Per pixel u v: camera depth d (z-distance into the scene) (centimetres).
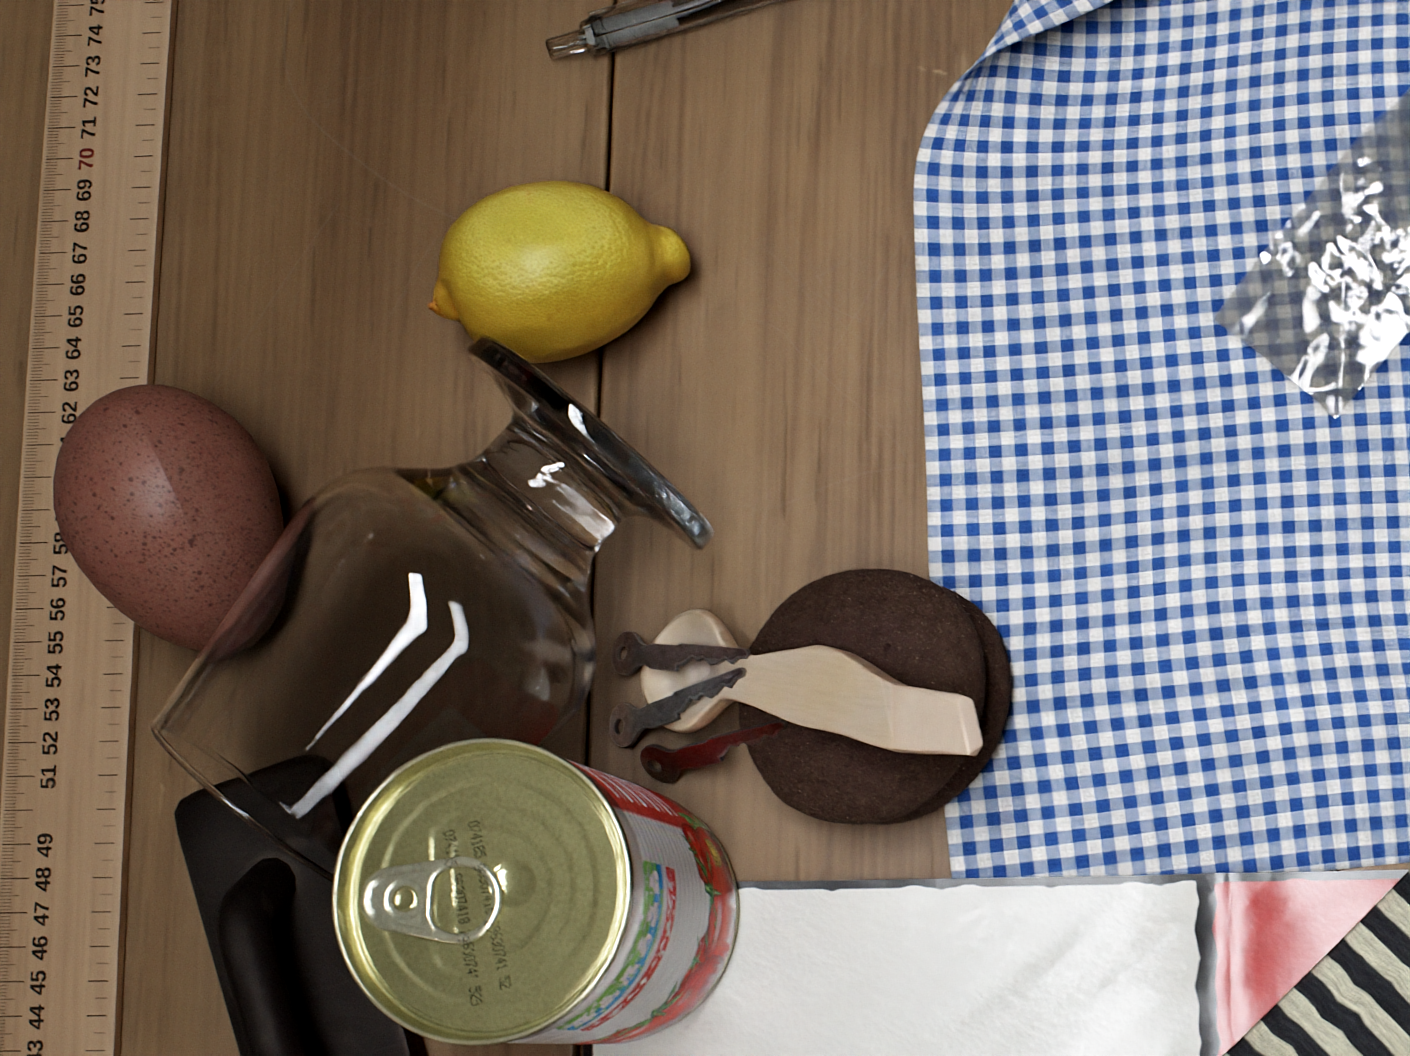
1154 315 72.4
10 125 73.5
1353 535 71.3
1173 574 71.0
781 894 69.6
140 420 66.1
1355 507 71.4
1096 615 70.9
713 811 70.1
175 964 69.4
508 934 59.6
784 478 71.7
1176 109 73.4
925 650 66.8
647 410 72.0
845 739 66.9
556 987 59.2
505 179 73.1
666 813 65.7
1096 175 73.0
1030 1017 69.0
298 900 67.9
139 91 73.0
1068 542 71.3
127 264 72.1
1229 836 69.9
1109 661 70.6
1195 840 69.9
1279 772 70.2
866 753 66.6
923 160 72.4
